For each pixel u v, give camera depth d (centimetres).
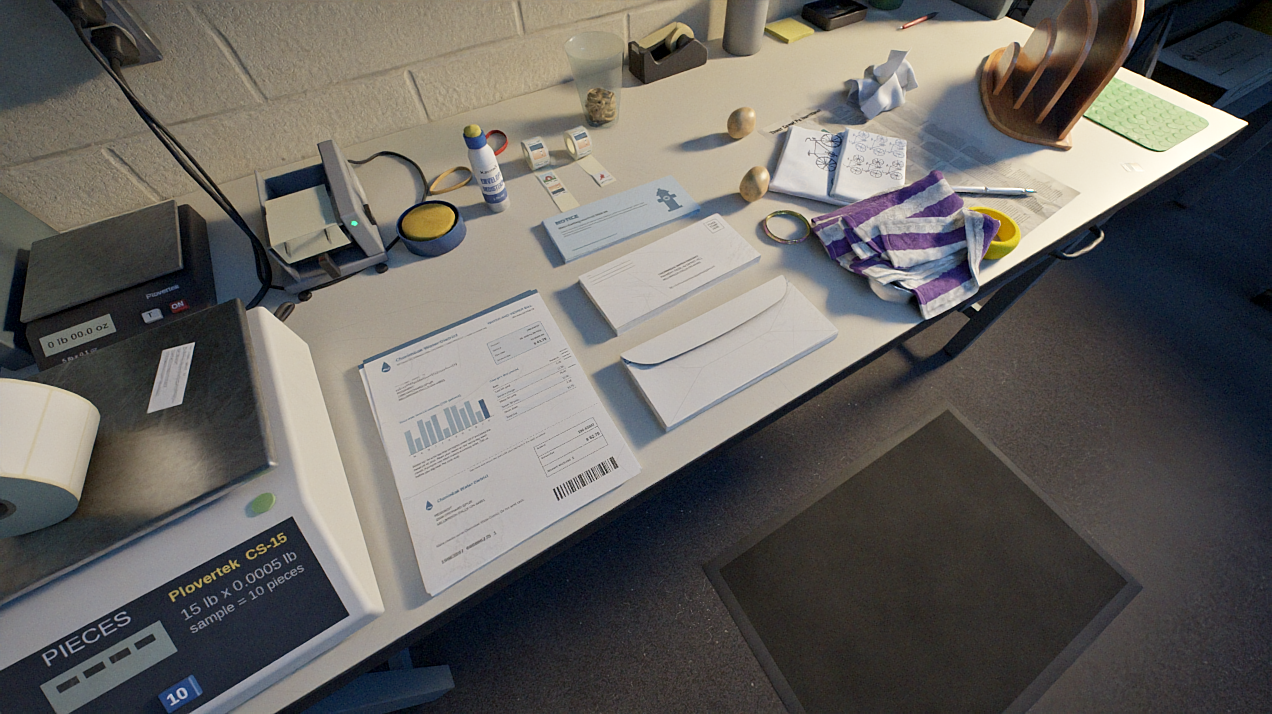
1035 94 83.5
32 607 32.4
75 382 39.7
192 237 59.8
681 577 113.5
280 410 40.8
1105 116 82.0
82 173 62.6
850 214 61.1
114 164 63.6
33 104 56.0
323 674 37.5
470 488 45.1
